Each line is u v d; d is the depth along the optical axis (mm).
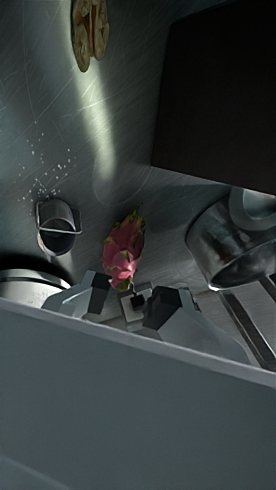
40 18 115
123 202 235
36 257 319
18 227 259
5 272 302
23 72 134
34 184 207
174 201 239
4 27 117
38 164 189
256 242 197
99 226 268
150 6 114
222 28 103
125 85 144
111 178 207
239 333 426
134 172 203
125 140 176
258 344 360
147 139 176
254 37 96
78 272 370
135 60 133
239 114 118
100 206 238
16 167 190
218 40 107
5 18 114
